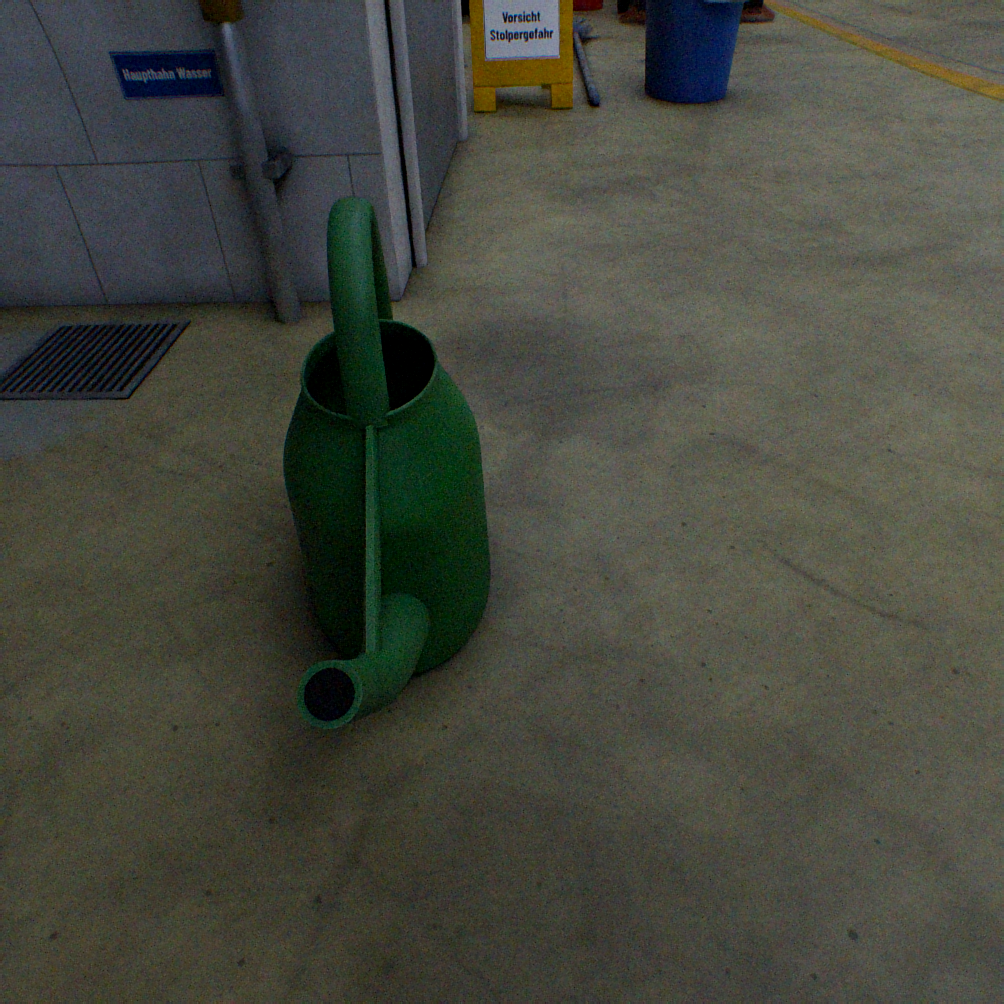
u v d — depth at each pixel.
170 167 0.934
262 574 0.620
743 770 0.467
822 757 0.471
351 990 0.377
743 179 1.422
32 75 0.876
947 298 0.989
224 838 0.443
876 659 0.530
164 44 0.845
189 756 0.488
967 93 1.935
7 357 0.948
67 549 0.652
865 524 0.643
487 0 1.830
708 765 0.471
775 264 1.094
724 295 1.015
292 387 0.860
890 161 1.499
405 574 0.469
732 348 0.897
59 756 0.489
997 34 2.510
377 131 0.896
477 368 0.881
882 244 1.146
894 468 0.703
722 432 0.759
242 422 0.805
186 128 0.903
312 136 0.903
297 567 0.625
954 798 0.446
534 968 0.383
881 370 0.846
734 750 0.478
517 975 0.380
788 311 0.971
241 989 0.380
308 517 0.465
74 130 0.911
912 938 0.390
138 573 0.626
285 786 0.469
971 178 1.392
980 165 1.452
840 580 0.592
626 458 0.730
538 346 0.919
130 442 0.782
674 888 0.412
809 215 1.255
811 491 0.681
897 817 0.438
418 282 1.086
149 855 0.435
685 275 1.072
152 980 0.386
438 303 1.027
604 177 1.457
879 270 1.067
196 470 0.739
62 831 0.449
